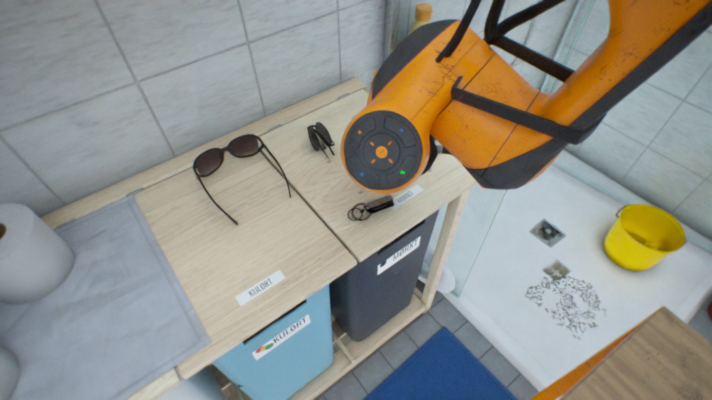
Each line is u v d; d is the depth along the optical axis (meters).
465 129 0.352
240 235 0.636
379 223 0.649
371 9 0.825
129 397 0.484
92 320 0.545
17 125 0.563
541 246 1.367
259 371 0.762
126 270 0.595
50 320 0.546
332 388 1.087
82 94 0.588
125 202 0.679
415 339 1.172
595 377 0.476
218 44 0.669
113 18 0.552
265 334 0.669
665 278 1.285
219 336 0.531
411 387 1.083
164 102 0.674
